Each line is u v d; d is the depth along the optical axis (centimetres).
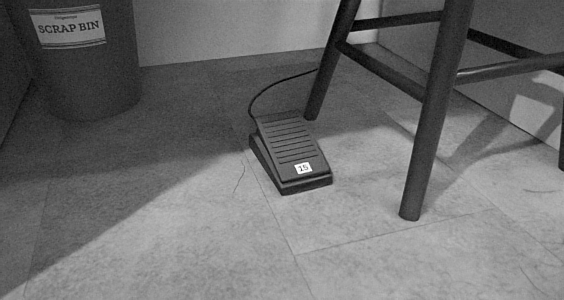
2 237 52.7
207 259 49.6
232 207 57.7
